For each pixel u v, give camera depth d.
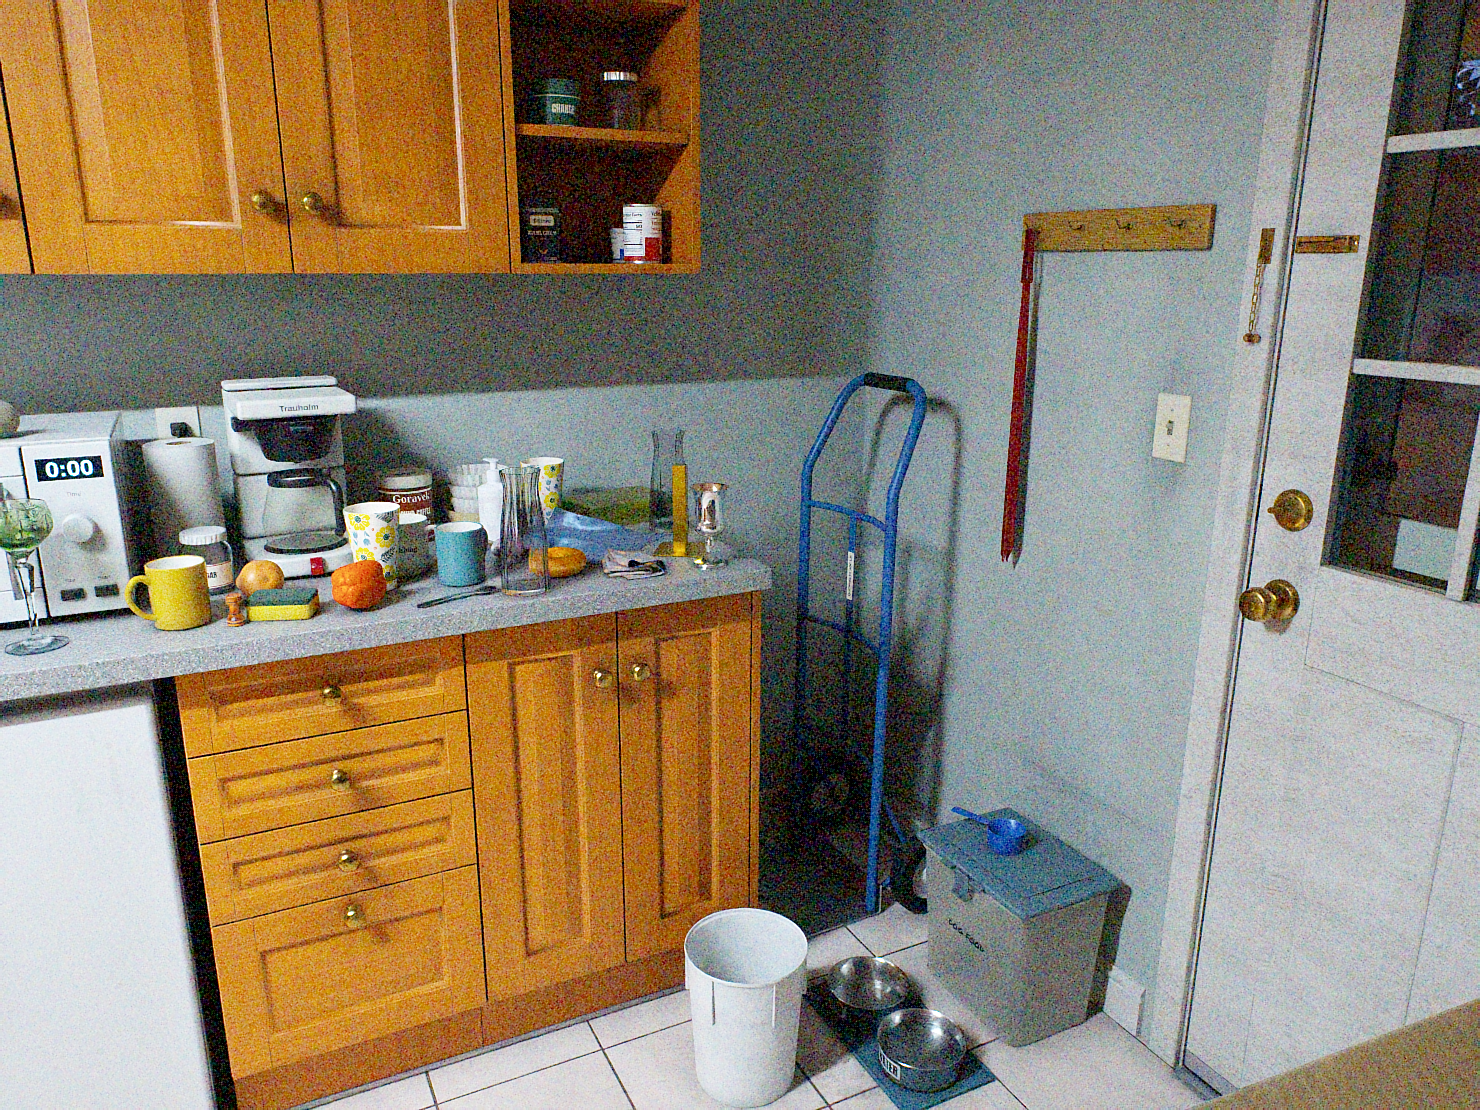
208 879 1.647
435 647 1.722
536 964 1.949
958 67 2.220
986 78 2.148
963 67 2.206
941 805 2.578
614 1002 2.127
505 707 1.801
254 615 1.627
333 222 1.744
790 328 2.528
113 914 1.584
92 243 1.604
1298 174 1.578
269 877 1.693
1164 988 1.977
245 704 1.611
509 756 1.826
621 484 2.429
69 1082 1.613
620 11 1.974
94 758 1.522
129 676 1.492
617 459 2.410
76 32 1.540
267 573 1.704
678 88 2.005
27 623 1.617
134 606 1.559
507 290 2.212
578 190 2.197
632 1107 1.890
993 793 2.392
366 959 1.797
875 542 2.704
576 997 2.083
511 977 1.931
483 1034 2.009
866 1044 2.037
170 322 1.954
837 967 2.180
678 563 1.952
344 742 1.692
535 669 1.815
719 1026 1.843
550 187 2.170
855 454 2.695
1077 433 2.037
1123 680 2.004
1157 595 1.907
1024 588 2.222
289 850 1.695
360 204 1.758
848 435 2.673
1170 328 1.816
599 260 2.251
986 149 2.172
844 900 2.491
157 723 1.578
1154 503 1.890
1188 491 1.821
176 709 2.116
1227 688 1.789
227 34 1.618
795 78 2.386
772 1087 1.888
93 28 1.544
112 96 1.573
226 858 1.652
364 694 1.696
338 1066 1.891
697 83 1.960
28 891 1.524
